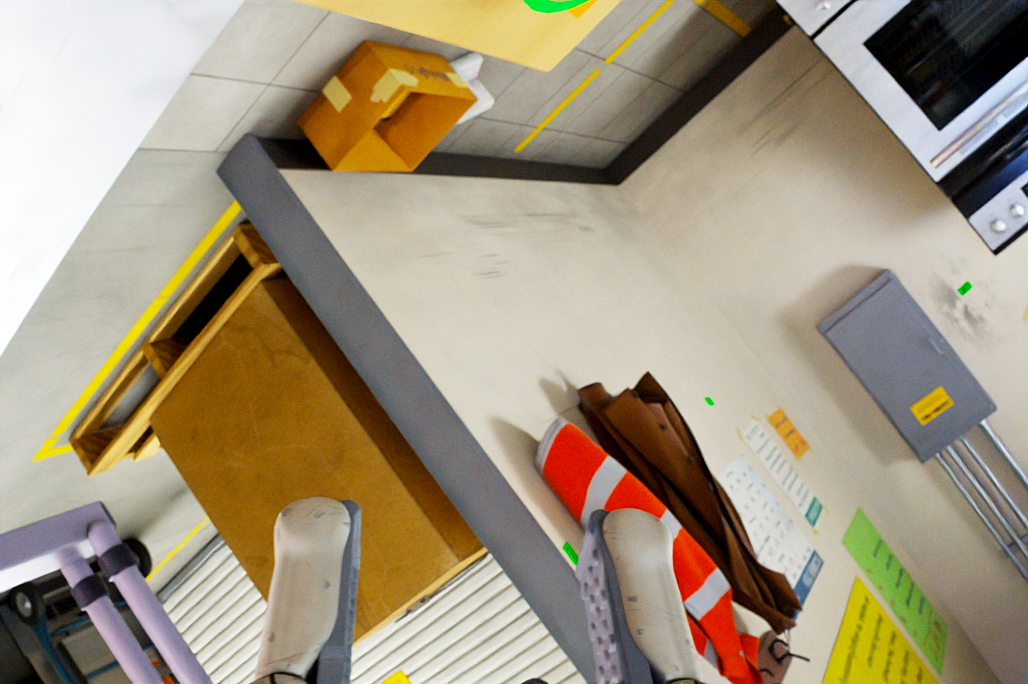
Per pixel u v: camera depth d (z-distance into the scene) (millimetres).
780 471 3433
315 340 2602
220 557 5570
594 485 2105
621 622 146
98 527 626
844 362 3908
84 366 2653
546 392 2498
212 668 5748
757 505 3058
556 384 2569
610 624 149
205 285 2706
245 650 5598
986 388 3764
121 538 4333
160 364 2756
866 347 3851
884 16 2980
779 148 3993
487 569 4807
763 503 3108
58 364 2536
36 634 3887
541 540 2024
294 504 156
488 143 3218
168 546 5037
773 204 4038
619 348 3058
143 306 2594
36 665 3816
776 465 3442
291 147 2344
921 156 2999
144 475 3801
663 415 2448
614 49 3198
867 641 3004
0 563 566
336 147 2274
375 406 2605
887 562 3699
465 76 2599
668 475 2417
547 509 2137
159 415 2872
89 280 2287
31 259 673
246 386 2684
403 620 5070
